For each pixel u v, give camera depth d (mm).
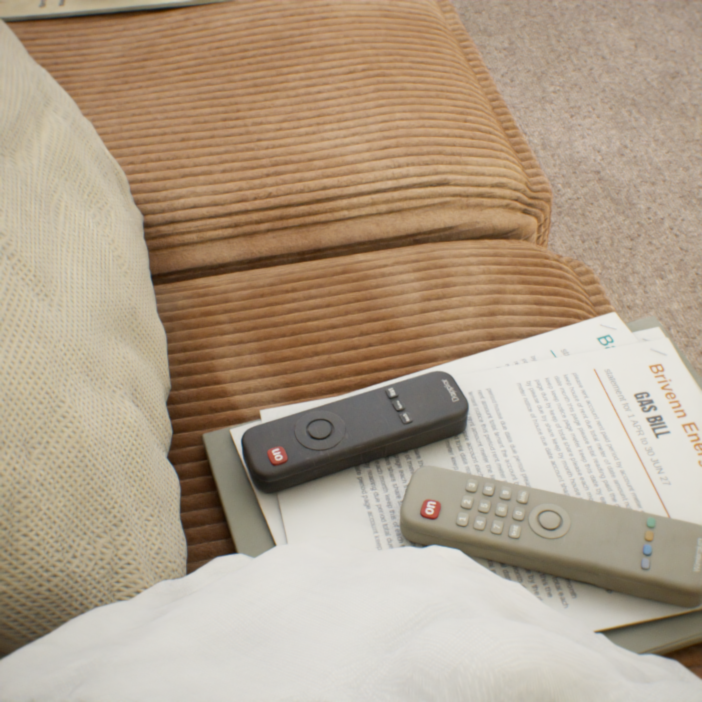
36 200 636
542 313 854
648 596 643
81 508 557
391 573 401
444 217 974
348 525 687
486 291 862
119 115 1037
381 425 713
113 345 651
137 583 580
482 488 677
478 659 321
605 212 1628
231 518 700
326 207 961
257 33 1136
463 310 841
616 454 723
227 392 790
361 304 852
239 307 858
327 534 682
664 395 758
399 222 967
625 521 658
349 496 702
